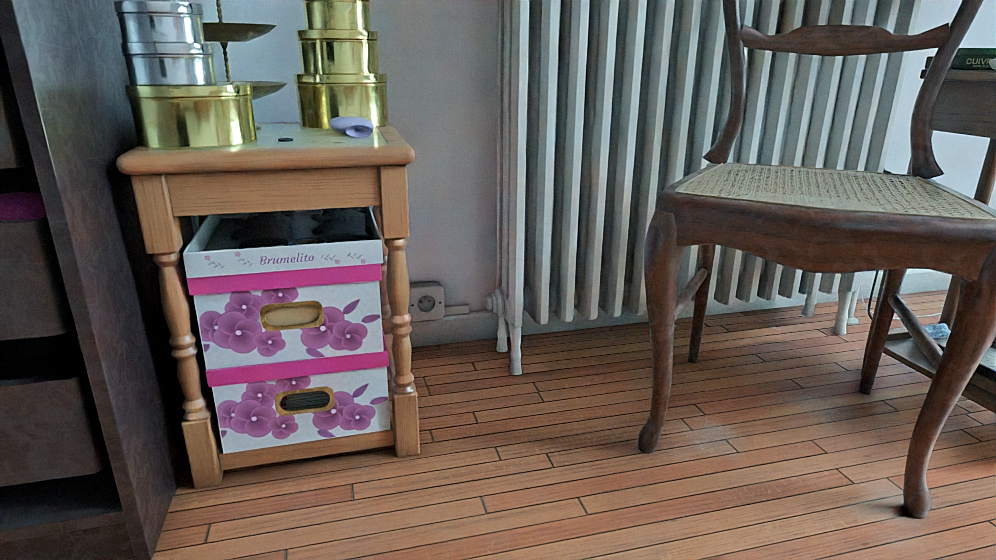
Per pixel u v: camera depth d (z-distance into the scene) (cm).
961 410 121.2
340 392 99.9
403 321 97.6
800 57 127.1
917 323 100.8
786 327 157.2
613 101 124.2
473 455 106.7
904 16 128.5
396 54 123.9
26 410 74.0
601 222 125.5
